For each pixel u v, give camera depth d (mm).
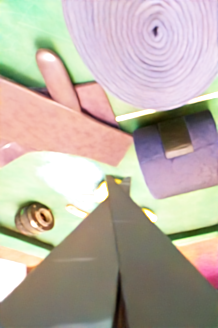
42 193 464
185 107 335
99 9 129
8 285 1009
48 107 273
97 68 158
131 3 131
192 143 301
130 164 431
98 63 155
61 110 280
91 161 404
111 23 137
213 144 300
